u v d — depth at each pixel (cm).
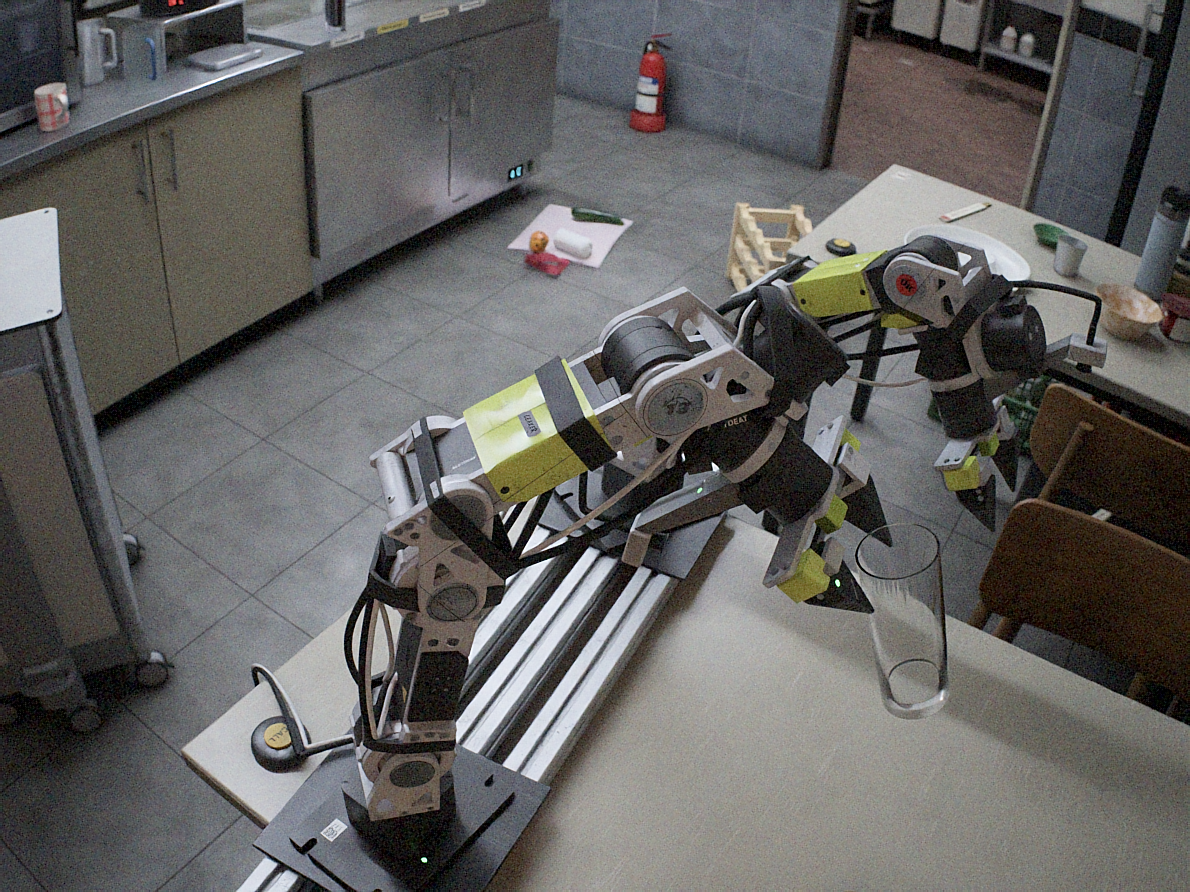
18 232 159.4
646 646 113.8
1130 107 340.5
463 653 72.3
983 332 85.7
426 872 82.8
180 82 232.7
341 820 86.2
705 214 386.1
